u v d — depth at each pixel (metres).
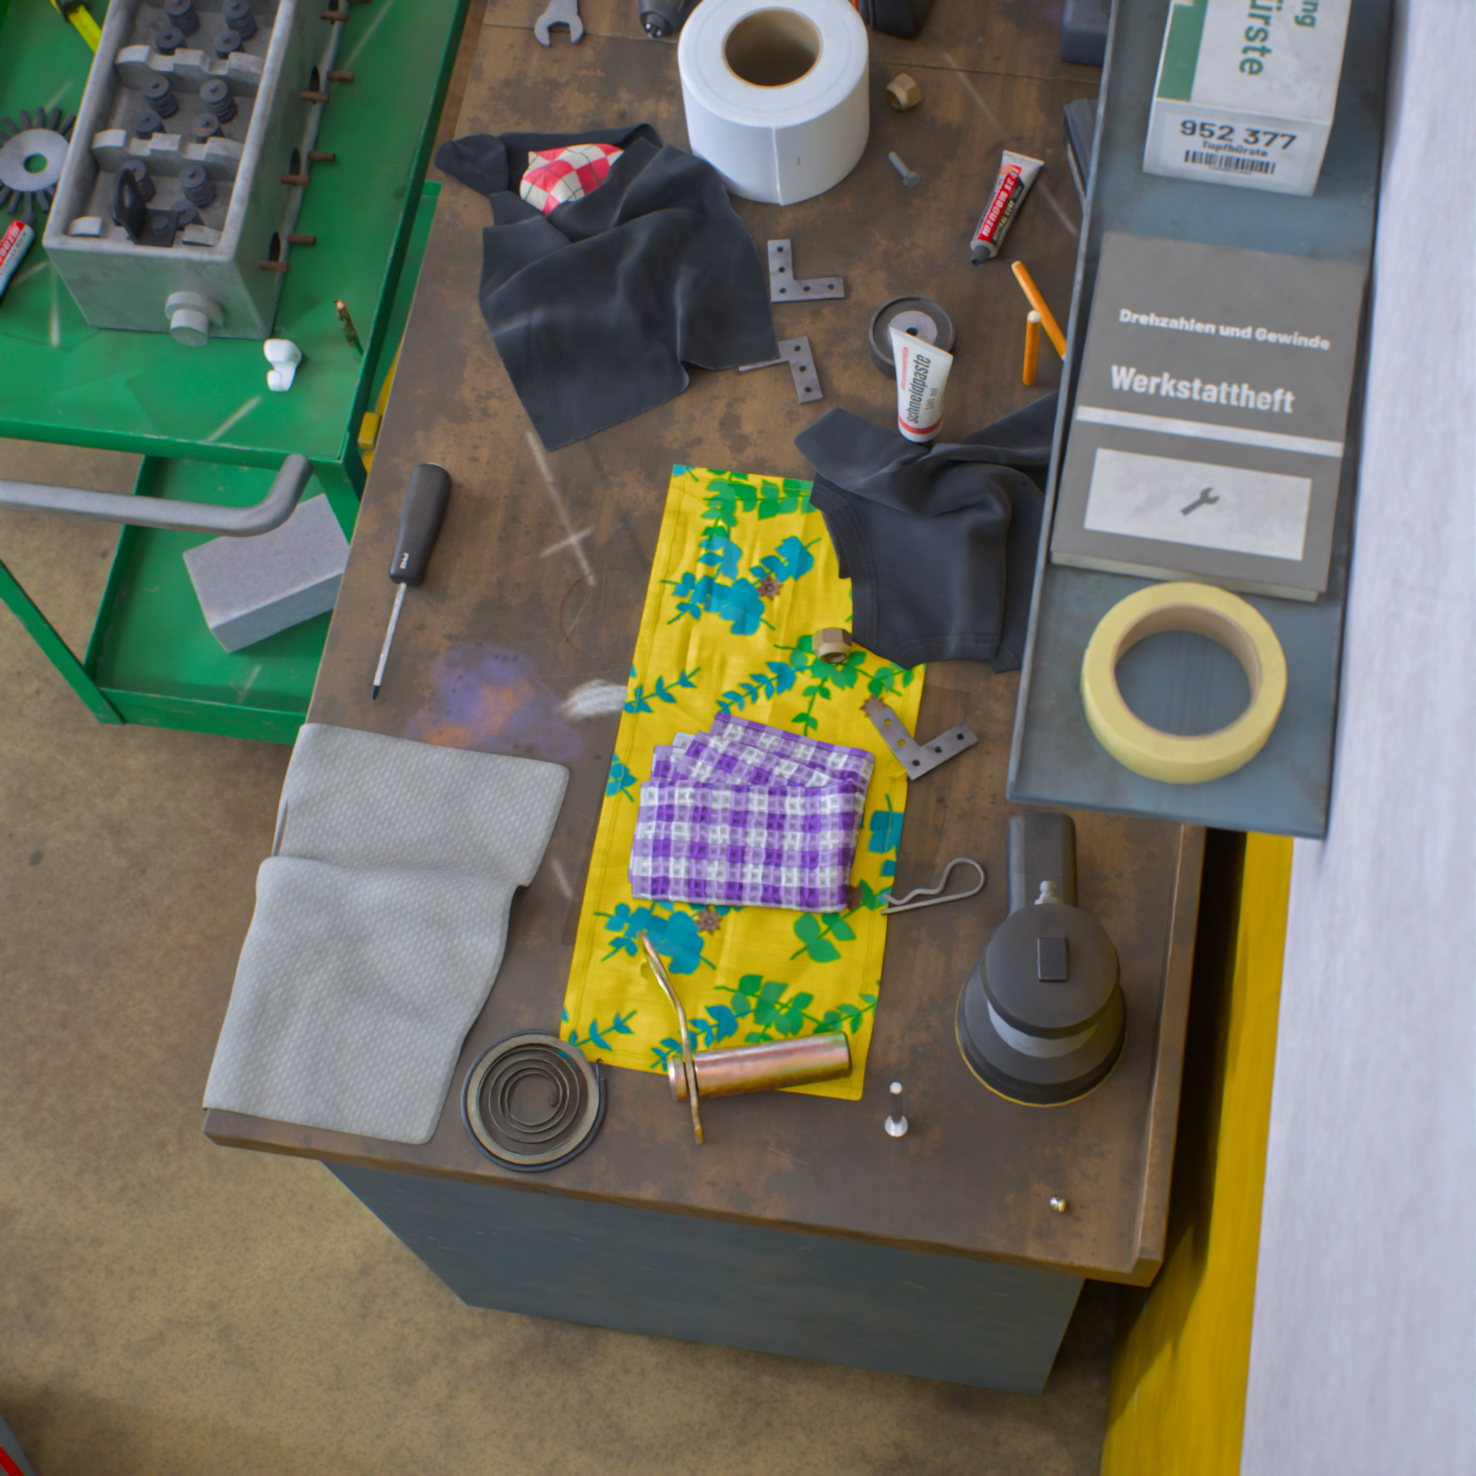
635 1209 1.847
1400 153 1.335
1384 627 1.151
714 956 1.766
